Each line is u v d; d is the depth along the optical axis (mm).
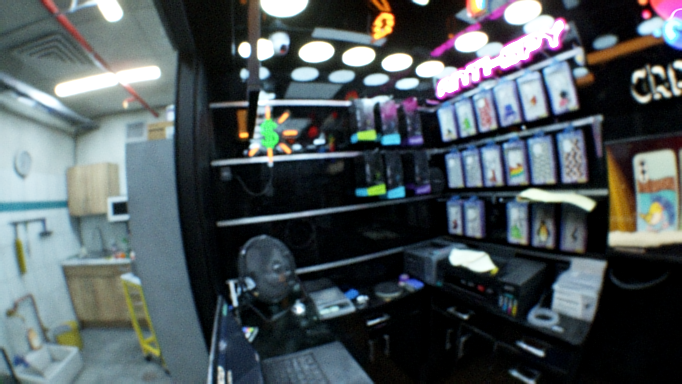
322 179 1240
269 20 822
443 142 1443
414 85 1462
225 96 1091
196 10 621
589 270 605
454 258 1054
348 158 1290
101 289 1877
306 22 867
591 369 405
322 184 1239
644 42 246
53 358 1045
